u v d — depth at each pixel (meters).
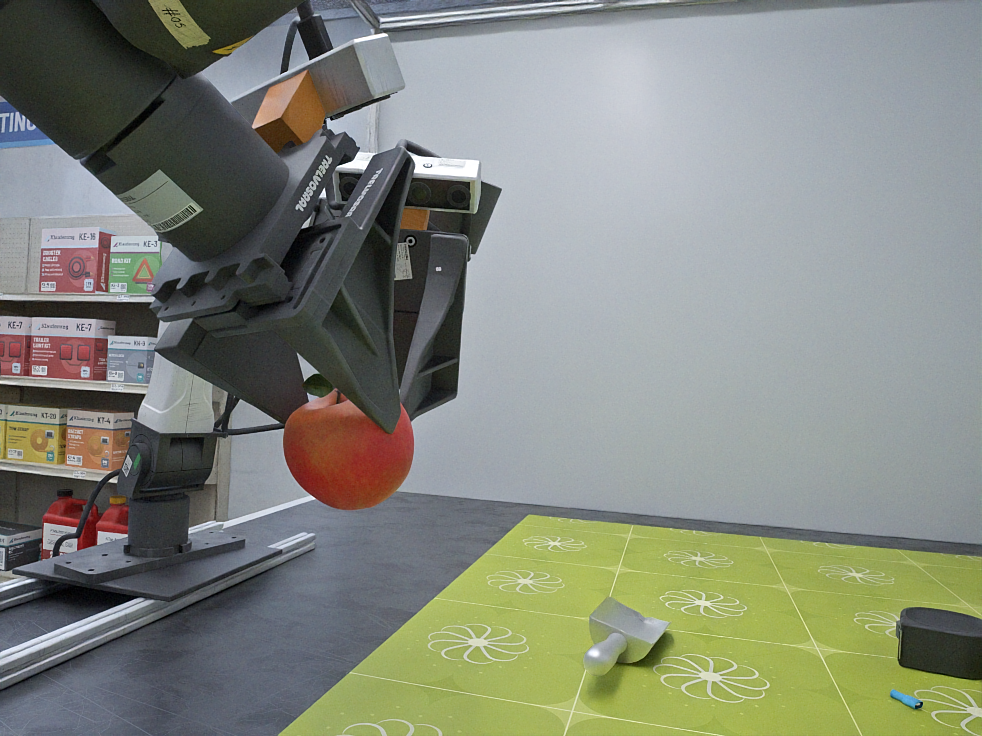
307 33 0.315
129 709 0.485
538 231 1.355
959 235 1.160
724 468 1.255
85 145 0.239
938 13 1.174
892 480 1.181
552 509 1.304
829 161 1.218
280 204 0.273
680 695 0.548
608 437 1.311
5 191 3.732
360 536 1.027
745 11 1.260
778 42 1.244
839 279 1.210
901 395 1.180
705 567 0.935
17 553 3.071
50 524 3.024
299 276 0.267
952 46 1.168
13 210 3.713
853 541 1.134
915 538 1.169
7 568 3.026
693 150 1.280
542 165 1.356
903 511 1.175
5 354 3.137
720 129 1.268
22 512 3.564
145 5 0.202
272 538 0.989
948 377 1.161
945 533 1.157
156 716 0.477
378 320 0.309
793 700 0.545
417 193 0.430
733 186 1.260
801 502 1.219
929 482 1.165
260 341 0.338
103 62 0.225
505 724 0.491
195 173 0.254
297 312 0.251
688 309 1.277
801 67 1.233
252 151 0.269
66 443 3.032
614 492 1.306
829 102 1.219
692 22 1.285
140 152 0.243
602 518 1.241
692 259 1.277
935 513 1.162
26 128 3.694
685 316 1.279
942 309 1.165
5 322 3.140
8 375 3.130
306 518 1.129
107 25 0.224
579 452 1.325
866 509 1.191
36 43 0.214
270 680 0.544
